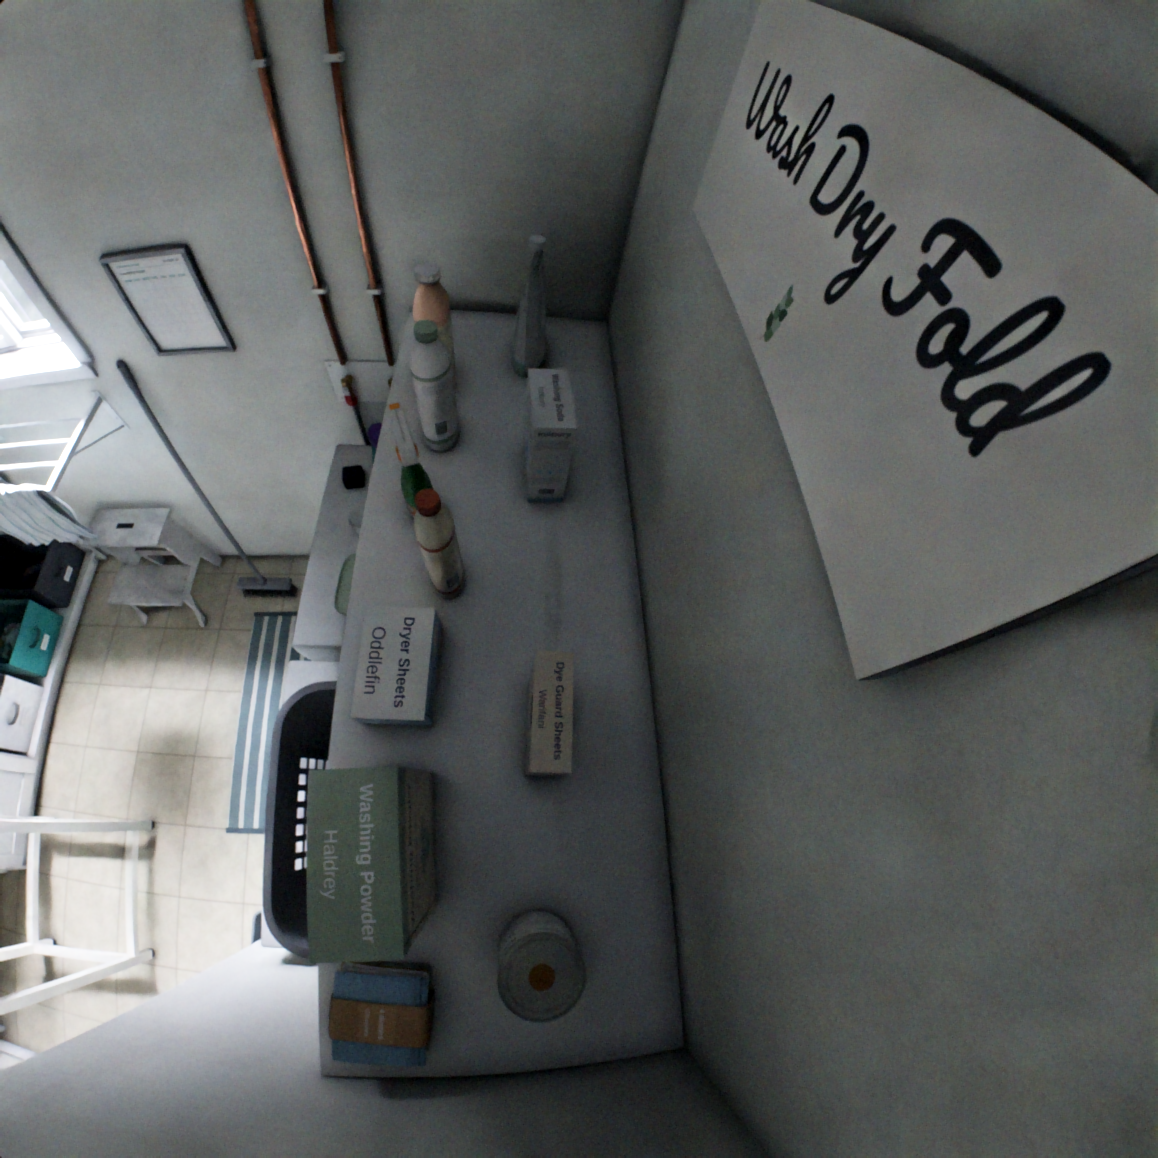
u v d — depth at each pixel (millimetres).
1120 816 133
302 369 1214
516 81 661
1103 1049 107
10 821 910
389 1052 446
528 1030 529
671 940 609
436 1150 342
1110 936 124
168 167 665
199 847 1595
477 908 590
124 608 1932
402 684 626
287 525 1954
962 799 213
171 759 1714
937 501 219
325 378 1256
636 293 883
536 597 807
